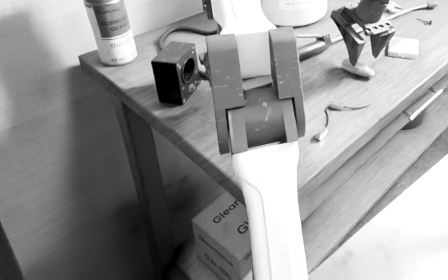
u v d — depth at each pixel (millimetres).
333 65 1015
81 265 1265
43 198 1104
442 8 1308
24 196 1069
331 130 830
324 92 927
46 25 958
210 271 1344
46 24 957
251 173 437
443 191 774
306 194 742
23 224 1095
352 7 923
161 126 834
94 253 1282
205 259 1339
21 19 922
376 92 938
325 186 876
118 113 1069
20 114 990
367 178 1662
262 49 484
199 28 1120
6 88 951
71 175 1133
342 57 1046
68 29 992
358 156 948
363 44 892
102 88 1102
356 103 902
